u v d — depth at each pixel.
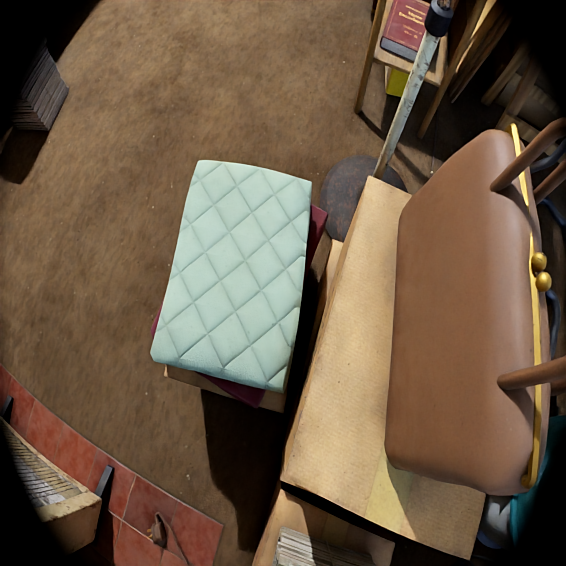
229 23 1.262
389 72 1.090
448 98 1.142
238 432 0.809
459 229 0.244
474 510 0.304
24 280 0.931
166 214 0.994
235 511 0.754
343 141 1.073
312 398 0.342
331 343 0.359
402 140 1.077
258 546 0.696
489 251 0.208
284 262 0.478
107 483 0.743
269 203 0.508
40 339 0.875
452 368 0.221
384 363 0.353
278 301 0.459
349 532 0.521
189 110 1.118
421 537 0.299
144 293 0.918
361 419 0.336
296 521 0.527
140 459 0.786
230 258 0.481
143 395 0.834
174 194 1.015
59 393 0.830
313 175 1.033
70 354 0.864
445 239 0.260
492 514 0.577
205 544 0.725
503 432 0.168
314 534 0.521
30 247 0.966
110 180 1.035
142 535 0.726
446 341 0.233
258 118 1.103
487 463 0.172
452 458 0.201
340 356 0.355
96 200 1.013
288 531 0.511
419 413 0.251
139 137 1.086
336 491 0.315
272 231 0.494
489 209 0.215
